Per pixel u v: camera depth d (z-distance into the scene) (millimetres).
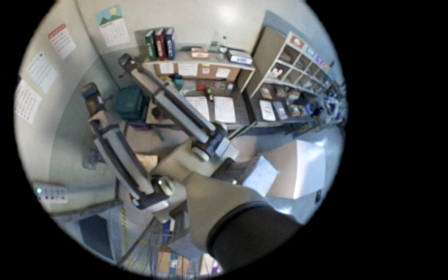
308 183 399
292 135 1564
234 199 65
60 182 379
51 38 253
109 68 1133
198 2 536
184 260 219
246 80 996
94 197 733
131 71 398
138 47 924
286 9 313
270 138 1597
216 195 96
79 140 735
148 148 1617
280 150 890
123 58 411
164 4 558
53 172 344
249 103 1098
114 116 1401
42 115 330
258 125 1020
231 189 84
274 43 538
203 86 1190
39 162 233
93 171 856
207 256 230
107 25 642
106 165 1119
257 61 839
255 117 949
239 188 76
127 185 284
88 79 840
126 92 1306
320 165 429
